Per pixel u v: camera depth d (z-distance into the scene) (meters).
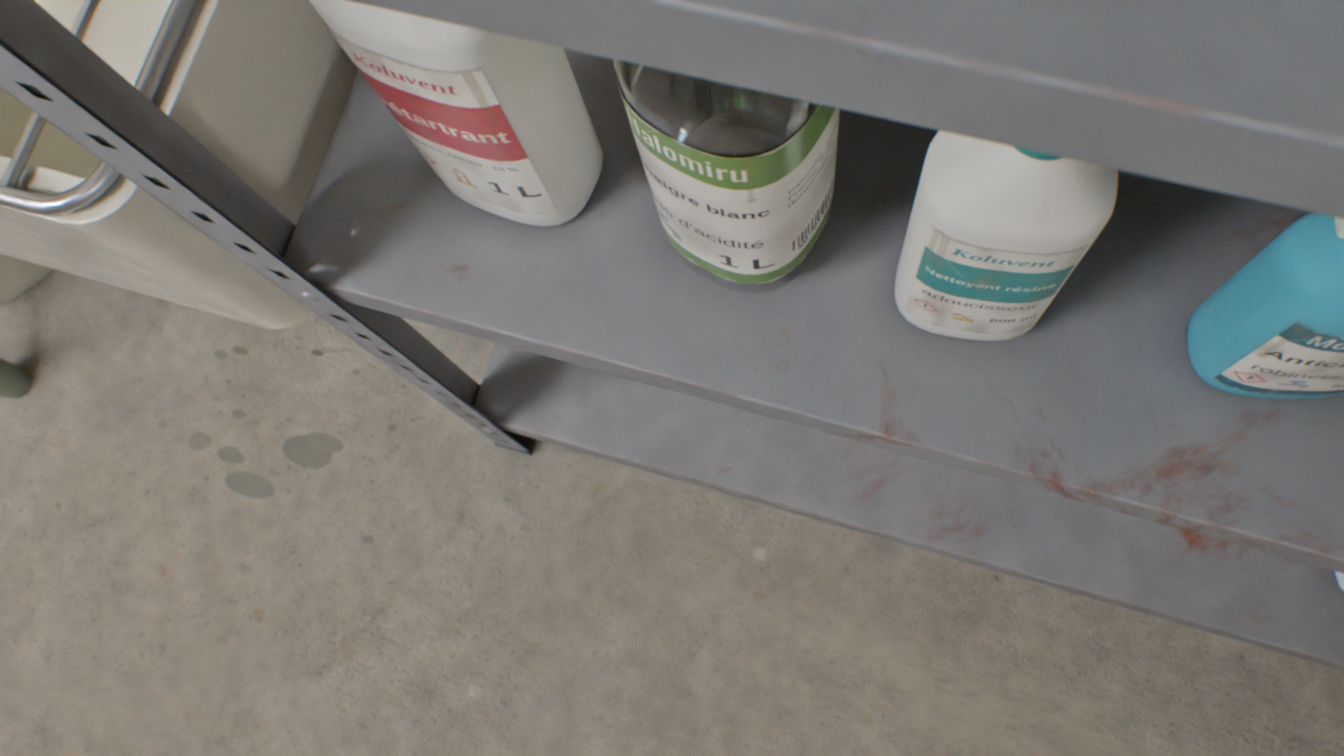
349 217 0.625
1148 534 0.897
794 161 0.444
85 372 1.172
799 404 0.569
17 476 1.151
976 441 0.555
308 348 1.150
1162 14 0.214
